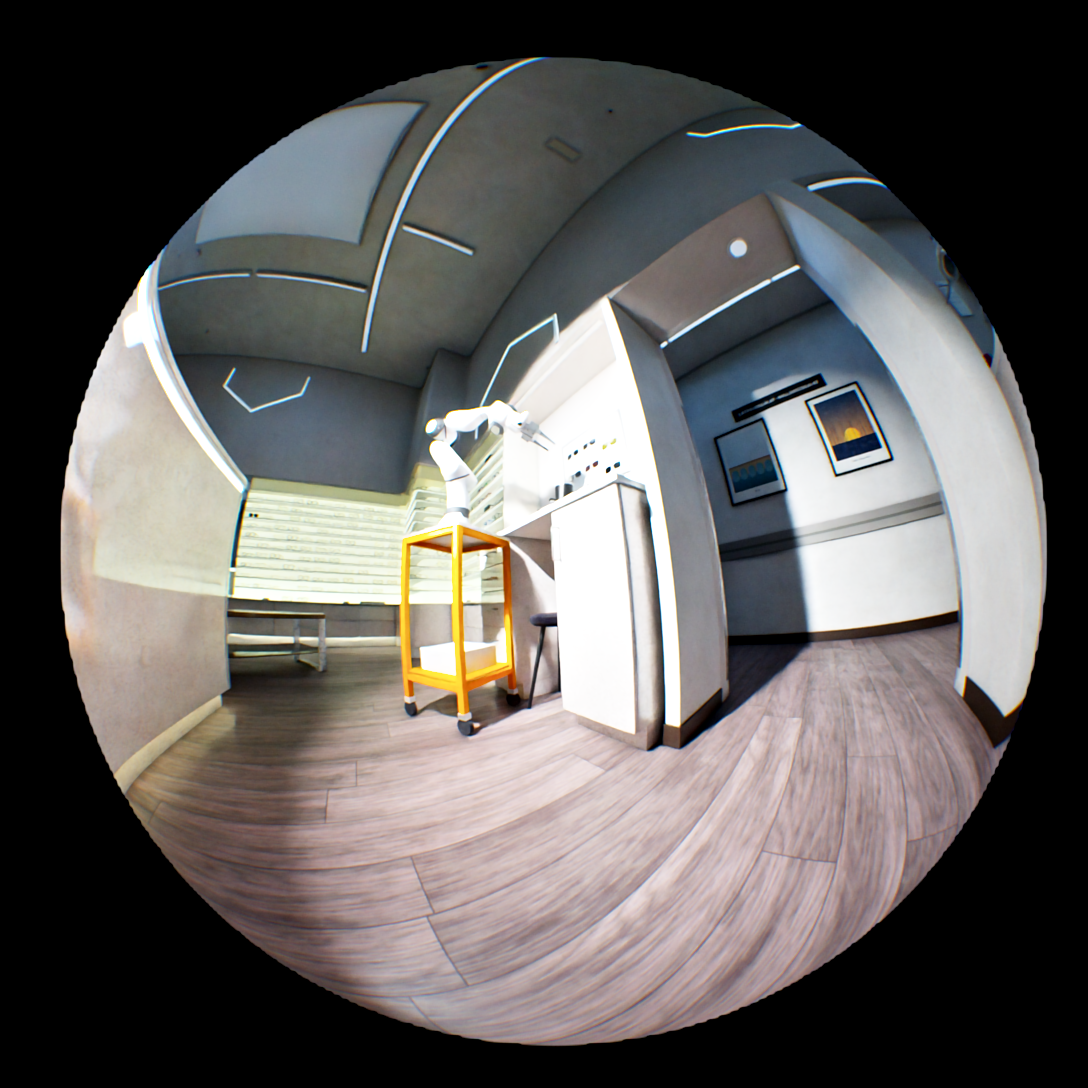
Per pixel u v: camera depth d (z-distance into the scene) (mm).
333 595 2739
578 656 892
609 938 139
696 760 588
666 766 592
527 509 2032
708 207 540
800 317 1335
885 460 1006
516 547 1421
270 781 340
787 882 132
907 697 381
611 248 1066
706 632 892
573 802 494
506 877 272
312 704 915
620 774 592
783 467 1683
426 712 1055
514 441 2076
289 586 2399
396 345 2775
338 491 2831
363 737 735
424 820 400
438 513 2747
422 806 447
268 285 1175
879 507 1083
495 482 2148
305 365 2524
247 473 2032
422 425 2738
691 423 2370
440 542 1285
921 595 795
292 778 394
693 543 935
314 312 1847
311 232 886
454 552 998
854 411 1155
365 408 3118
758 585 1831
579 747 769
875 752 289
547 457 2086
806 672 970
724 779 471
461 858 307
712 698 851
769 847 224
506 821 429
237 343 1595
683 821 371
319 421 2682
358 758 596
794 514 1621
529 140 633
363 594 2984
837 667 882
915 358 239
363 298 1951
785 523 1679
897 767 195
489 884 252
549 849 345
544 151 758
